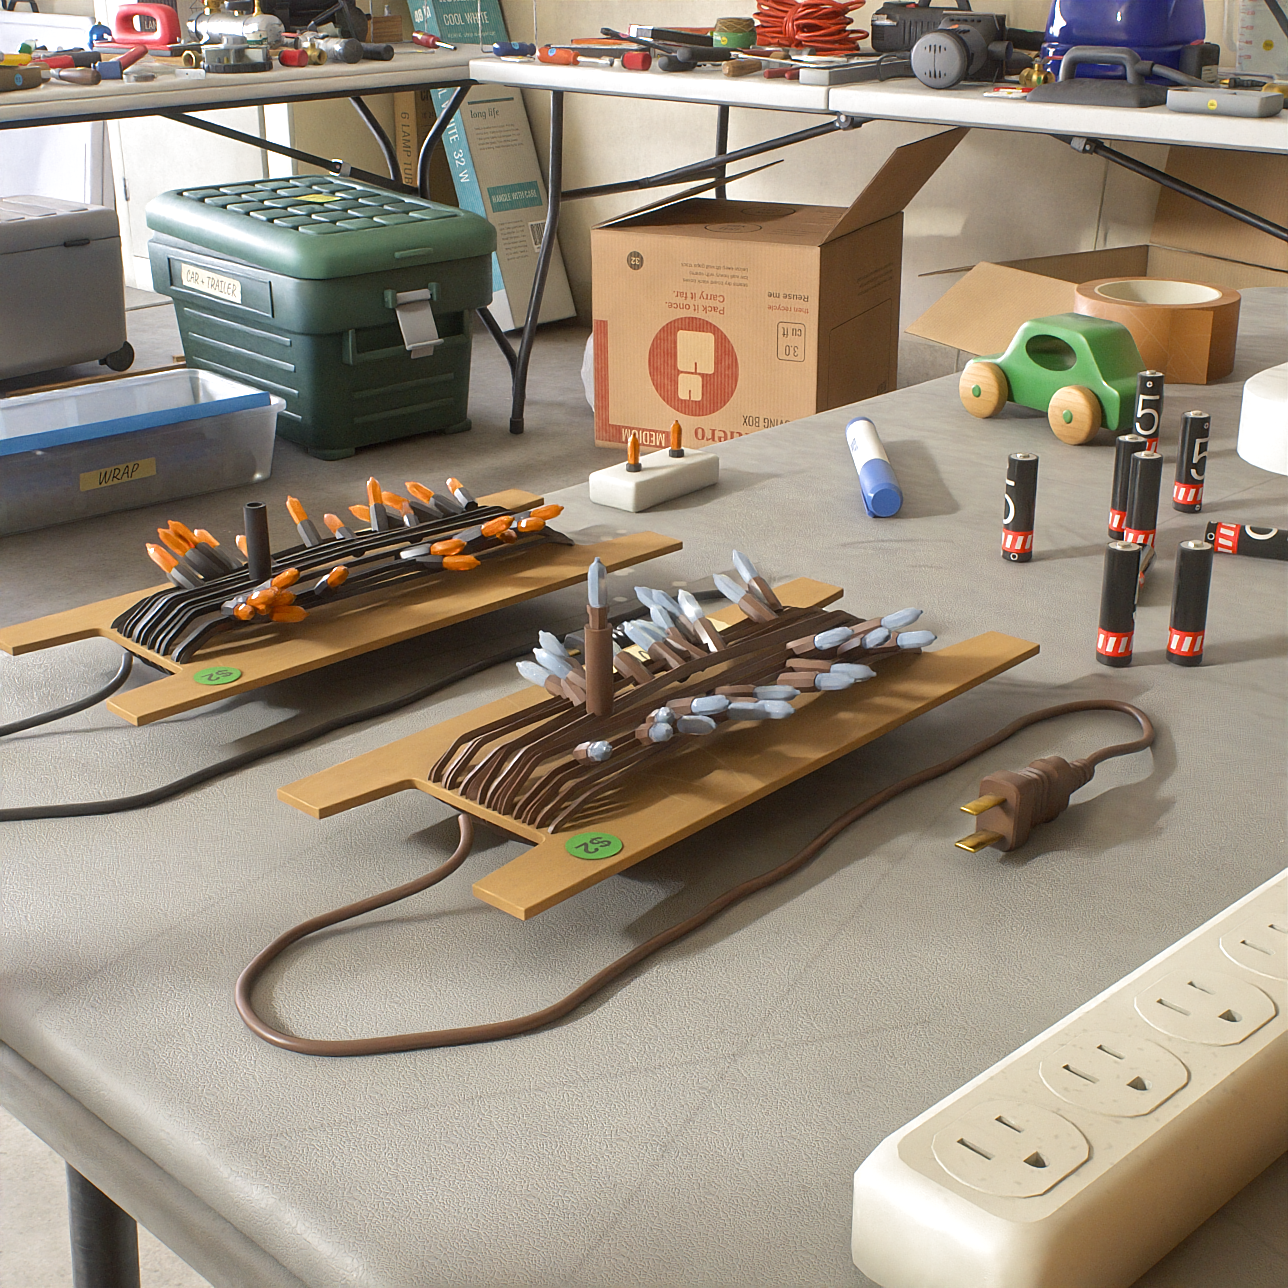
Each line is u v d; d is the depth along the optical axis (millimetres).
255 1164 457
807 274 3441
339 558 763
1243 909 503
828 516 930
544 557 805
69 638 726
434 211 3747
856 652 660
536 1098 480
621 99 4519
